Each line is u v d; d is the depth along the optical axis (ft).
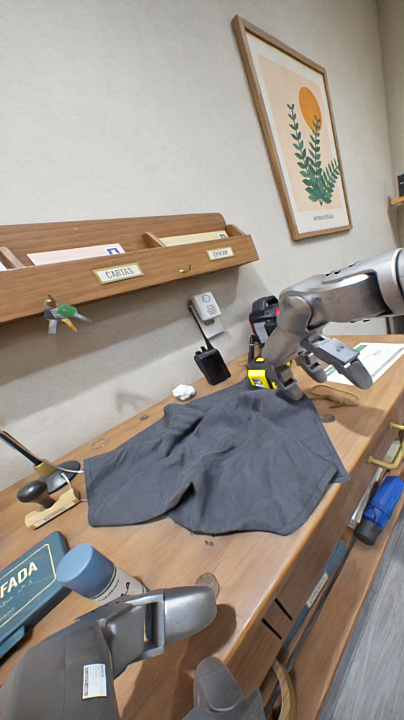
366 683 1.632
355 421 1.068
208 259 1.758
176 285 1.893
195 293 2.011
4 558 0.886
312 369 1.192
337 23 3.062
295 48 2.583
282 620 0.775
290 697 1.254
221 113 2.042
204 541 0.747
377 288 0.555
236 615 0.563
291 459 0.906
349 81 3.361
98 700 0.247
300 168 2.727
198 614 0.453
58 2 1.312
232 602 0.588
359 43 3.461
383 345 1.721
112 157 1.537
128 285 1.410
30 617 0.641
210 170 2.014
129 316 1.680
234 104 2.122
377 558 1.789
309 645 1.478
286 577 0.626
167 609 0.448
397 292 0.499
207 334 2.084
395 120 4.296
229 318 2.272
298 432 1.093
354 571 1.754
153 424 1.534
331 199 3.208
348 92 3.366
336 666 1.380
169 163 1.782
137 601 0.454
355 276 0.562
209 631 0.550
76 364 1.496
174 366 1.936
